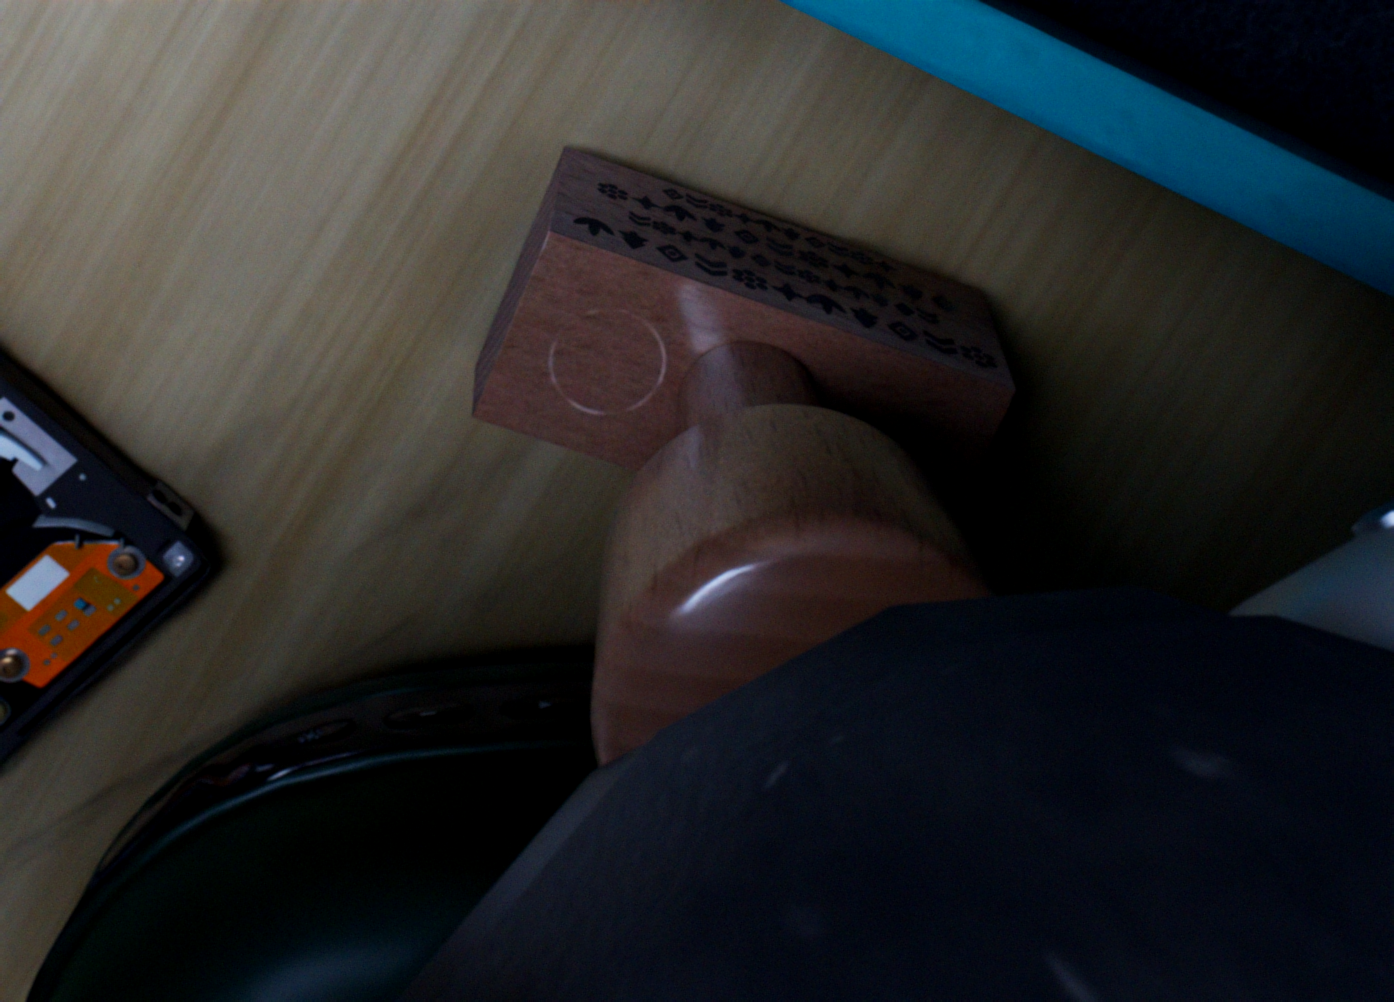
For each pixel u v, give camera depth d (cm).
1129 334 25.2
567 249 21.4
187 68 24.0
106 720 25.5
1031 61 14.0
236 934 20.2
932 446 22.0
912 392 21.9
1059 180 24.8
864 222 24.8
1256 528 25.8
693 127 24.5
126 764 25.7
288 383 24.8
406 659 25.6
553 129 24.4
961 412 22.0
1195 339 25.3
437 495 25.2
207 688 25.5
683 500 15.9
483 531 25.3
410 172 24.4
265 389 24.8
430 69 24.2
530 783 21.3
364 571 25.3
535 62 24.2
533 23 24.1
